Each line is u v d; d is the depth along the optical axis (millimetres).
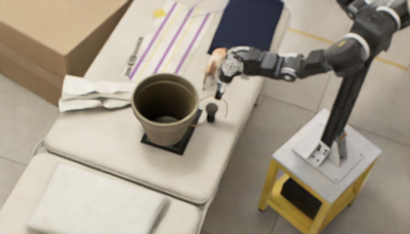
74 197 2169
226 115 2357
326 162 2474
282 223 2894
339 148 2468
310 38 3423
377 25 1809
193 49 2566
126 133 2381
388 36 1844
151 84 2265
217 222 2904
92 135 2382
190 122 2183
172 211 2227
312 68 1910
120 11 2890
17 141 3140
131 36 2615
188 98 2268
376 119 3158
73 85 2383
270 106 3204
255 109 3196
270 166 2573
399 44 3402
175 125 2139
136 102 2237
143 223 2136
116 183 2207
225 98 2450
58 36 2783
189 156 2327
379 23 1816
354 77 2040
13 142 3138
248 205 2941
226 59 2085
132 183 2312
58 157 2363
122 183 2217
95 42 2874
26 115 3214
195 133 2374
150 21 2652
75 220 2135
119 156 2339
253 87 2484
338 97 2177
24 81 3228
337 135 2339
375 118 3161
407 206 2920
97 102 2387
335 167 2462
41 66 2960
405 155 3053
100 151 2352
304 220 2729
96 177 2214
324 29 3456
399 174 3003
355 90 2089
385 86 3259
